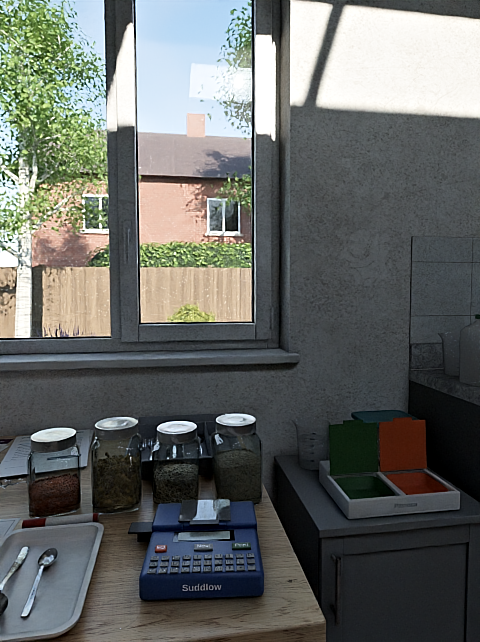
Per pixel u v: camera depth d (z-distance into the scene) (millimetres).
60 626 515
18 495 896
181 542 656
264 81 1498
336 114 1430
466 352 1251
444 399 1323
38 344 1452
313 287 1452
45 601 583
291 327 1448
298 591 605
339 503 1079
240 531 686
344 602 1030
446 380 1319
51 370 1335
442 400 1333
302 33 1397
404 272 1501
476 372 1222
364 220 1467
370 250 1477
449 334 1534
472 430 1199
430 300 1514
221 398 1425
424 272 1505
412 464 1195
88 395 1357
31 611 565
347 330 1480
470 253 1529
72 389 1348
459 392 1251
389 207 1479
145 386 1383
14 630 533
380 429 1184
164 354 1432
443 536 1054
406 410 1533
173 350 1526
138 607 574
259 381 1442
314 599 589
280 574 641
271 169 1524
